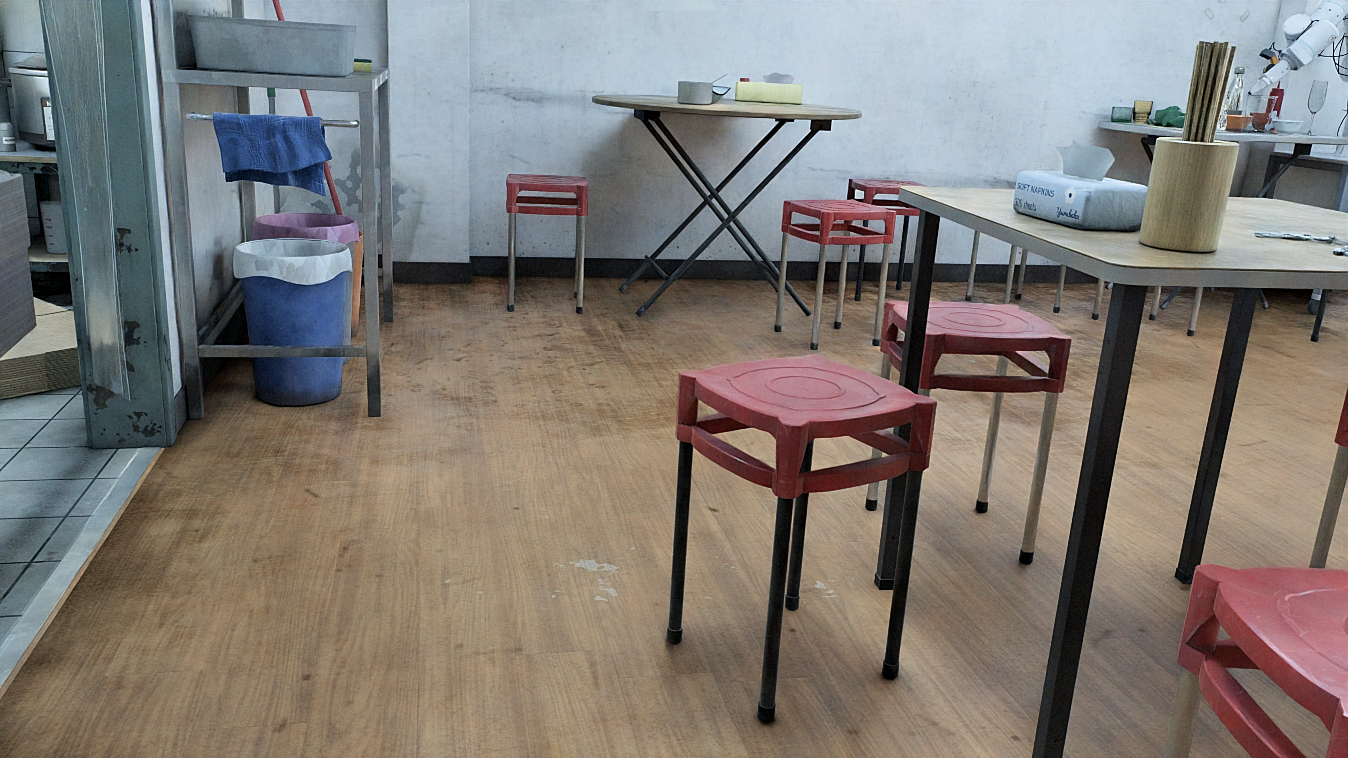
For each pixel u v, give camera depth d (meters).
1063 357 2.079
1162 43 4.934
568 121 4.502
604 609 1.936
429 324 3.786
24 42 4.030
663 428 2.879
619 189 4.626
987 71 4.805
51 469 2.403
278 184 2.583
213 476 2.413
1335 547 2.382
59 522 2.155
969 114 4.846
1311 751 1.651
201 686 1.649
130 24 2.296
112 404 2.507
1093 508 1.357
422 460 2.569
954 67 4.769
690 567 2.112
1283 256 1.353
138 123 2.350
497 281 4.524
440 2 4.133
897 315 2.200
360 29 4.242
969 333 2.075
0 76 4.002
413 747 1.534
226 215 3.340
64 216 2.376
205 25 2.539
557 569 2.074
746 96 4.336
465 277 4.446
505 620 1.881
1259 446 3.010
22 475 2.364
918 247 1.891
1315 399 3.491
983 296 4.776
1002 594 2.078
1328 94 5.009
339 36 2.603
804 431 1.505
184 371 2.761
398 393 3.039
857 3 4.603
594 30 4.419
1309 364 3.923
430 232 4.372
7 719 1.552
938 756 1.581
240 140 2.521
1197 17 4.931
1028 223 1.524
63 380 2.919
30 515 2.178
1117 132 5.016
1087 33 4.848
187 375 2.715
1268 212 1.801
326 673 1.699
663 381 3.288
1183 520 2.477
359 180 4.403
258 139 2.534
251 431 2.692
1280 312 4.783
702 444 1.666
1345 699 0.905
